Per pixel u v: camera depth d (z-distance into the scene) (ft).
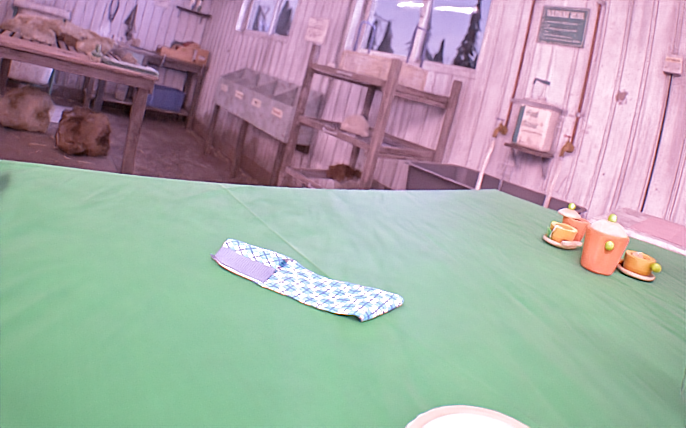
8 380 0.585
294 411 0.686
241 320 0.949
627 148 5.471
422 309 1.255
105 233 1.133
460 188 5.471
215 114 13.420
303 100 8.069
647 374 1.051
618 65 5.838
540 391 0.893
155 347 0.744
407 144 8.143
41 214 1.086
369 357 0.930
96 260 0.975
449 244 1.997
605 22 6.101
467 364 0.972
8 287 0.762
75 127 7.268
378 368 0.890
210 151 13.959
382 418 0.719
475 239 2.171
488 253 1.972
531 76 6.898
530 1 7.188
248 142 13.054
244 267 1.214
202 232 1.398
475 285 1.537
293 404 0.704
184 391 0.657
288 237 1.598
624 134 5.561
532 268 1.854
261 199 1.966
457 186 5.511
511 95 7.100
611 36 6.002
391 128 8.916
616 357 1.111
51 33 7.095
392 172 8.625
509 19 7.434
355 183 7.125
